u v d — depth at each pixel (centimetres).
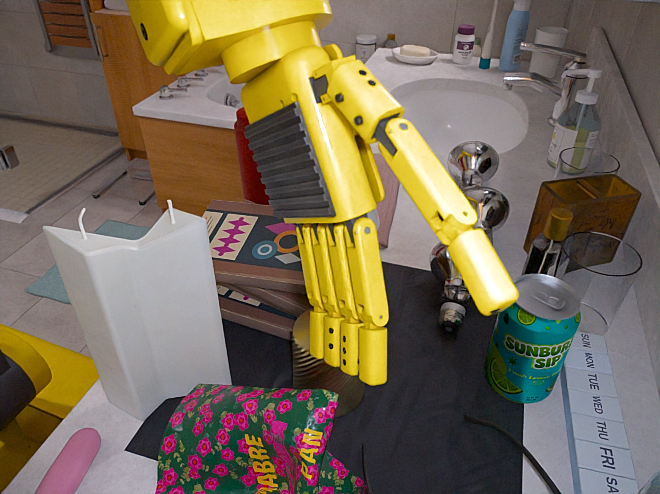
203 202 216.9
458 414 49.3
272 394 41.8
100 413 49.2
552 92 100.6
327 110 24.6
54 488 41.5
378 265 26.5
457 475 44.4
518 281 47.9
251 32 24.2
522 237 72.8
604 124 96.2
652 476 44.5
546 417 49.2
